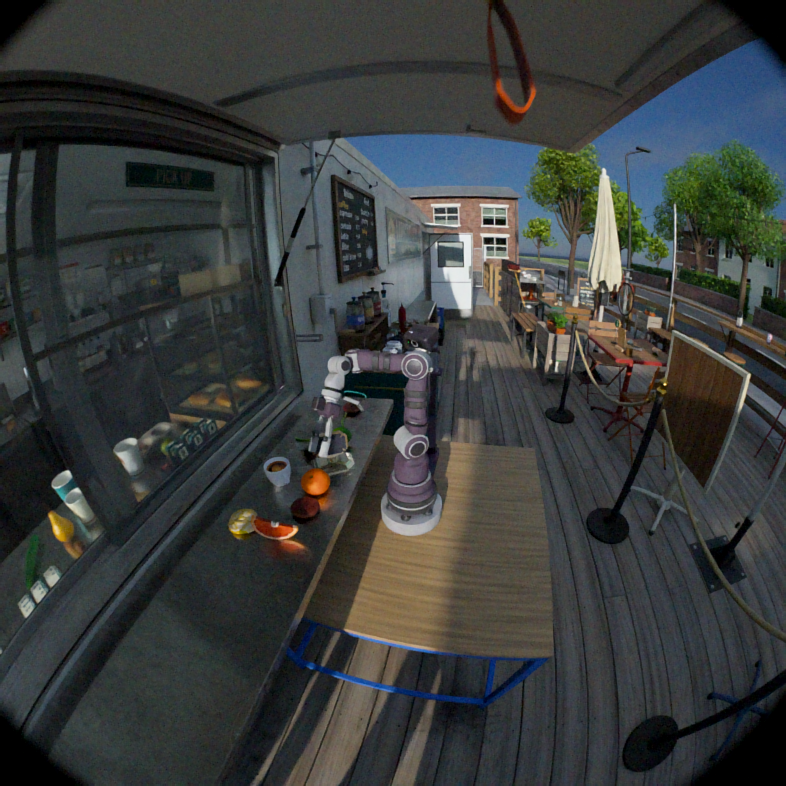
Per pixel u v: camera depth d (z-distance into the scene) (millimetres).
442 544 742
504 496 881
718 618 613
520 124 584
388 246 2645
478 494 902
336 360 689
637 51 156
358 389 1715
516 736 563
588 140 553
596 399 2963
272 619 412
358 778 455
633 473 1298
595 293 6638
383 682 887
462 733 629
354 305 1580
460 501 883
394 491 779
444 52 324
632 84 232
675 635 693
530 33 221
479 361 4175
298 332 1222
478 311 7277
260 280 998
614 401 1623
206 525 637
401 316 2199
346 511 684
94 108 230
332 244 1484
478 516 820
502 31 235
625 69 214
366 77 432
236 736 199
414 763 520
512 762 449
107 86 222
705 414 1085
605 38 165
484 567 659
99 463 432
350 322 1613
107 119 279
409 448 717
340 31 269
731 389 875
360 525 821
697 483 1091
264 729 627
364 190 1831
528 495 870
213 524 611
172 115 412
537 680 786
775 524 828
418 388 694
